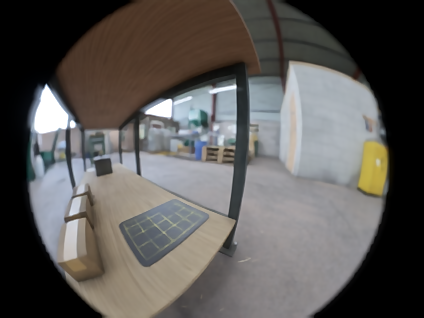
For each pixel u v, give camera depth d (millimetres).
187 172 1792
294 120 1827
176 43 155
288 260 274
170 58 221
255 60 212
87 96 227
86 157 3575
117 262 125
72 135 3002
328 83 673
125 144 7359
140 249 192
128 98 454
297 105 1443
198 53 210
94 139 1645
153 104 554
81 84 123
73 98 153
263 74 4334
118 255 146
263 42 2026
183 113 8361
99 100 332
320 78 757
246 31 100
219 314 105
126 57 147
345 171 854
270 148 5038
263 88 4663
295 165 1725
